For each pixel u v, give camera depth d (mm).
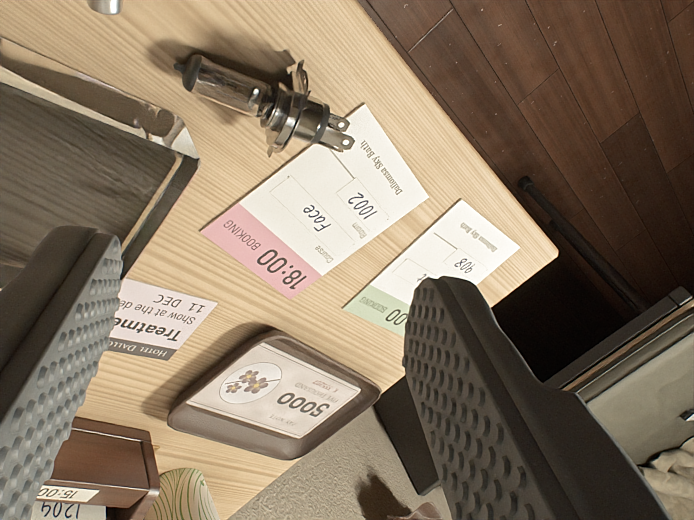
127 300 397
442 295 126
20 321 90
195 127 334
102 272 115
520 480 84
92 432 457
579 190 1897
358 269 468
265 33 314
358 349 542
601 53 1547
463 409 106
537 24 1409
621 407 1326
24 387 80
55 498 419
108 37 288
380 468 1308
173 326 429
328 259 444
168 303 413
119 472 450
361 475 1221
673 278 2546
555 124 1654
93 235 120
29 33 276
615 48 1554
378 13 1234
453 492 107
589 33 1488
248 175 368
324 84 347
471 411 102
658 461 1623
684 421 1544
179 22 295
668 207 2159
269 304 455
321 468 1119
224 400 506
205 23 300
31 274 103
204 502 543
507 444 90
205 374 472
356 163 393
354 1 325
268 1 304
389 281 490
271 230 403
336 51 336
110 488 438
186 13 293
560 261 2134
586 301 2405
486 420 97
